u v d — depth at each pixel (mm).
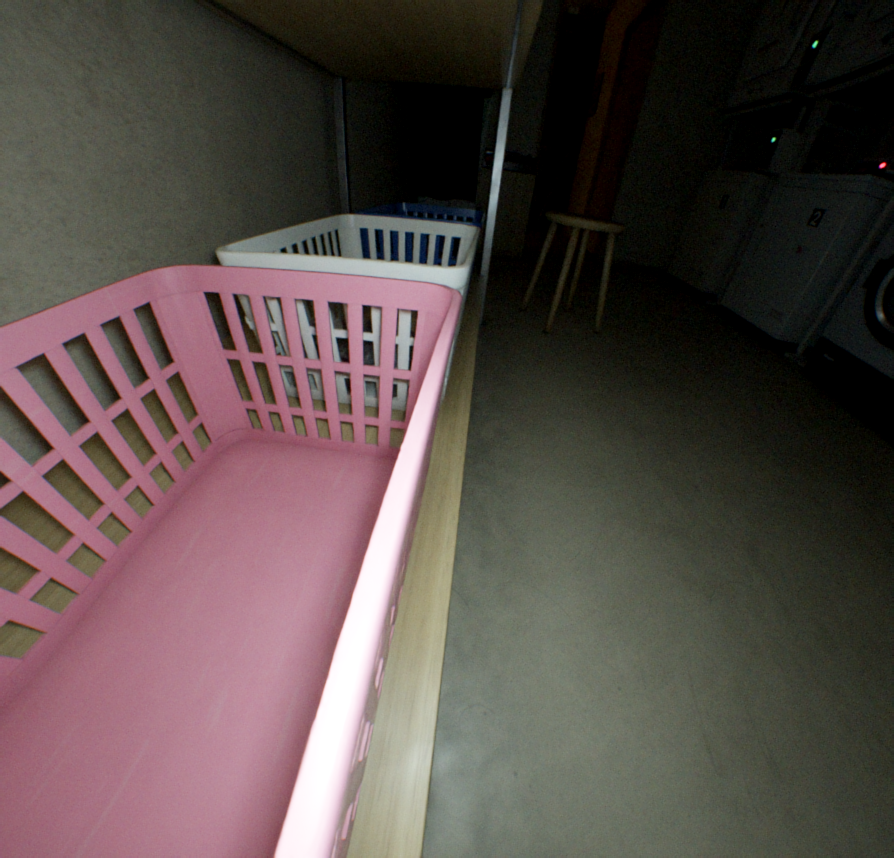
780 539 589
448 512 354
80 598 214
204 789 155
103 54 329
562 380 1016
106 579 237
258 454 383
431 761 189
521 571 509
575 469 706
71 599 227
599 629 444
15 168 278
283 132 740
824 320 1402
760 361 1380
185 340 316
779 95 1438
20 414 319
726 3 1600
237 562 276
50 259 328
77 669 187
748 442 852
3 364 167
